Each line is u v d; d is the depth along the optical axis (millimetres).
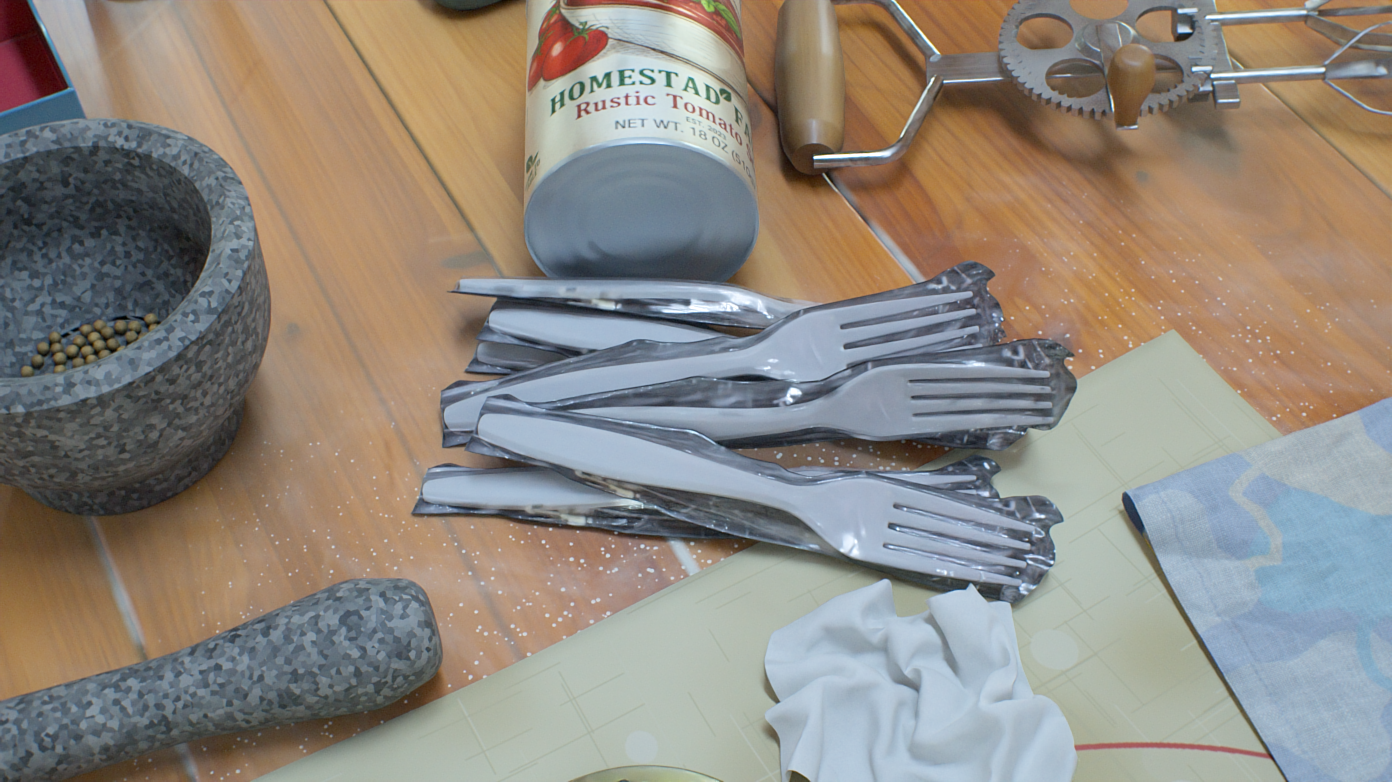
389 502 617
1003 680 544
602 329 634
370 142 727
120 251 640
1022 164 703
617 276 658
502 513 610
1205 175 695
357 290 677
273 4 783
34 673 581
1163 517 586
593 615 585
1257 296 656
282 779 553
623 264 653
